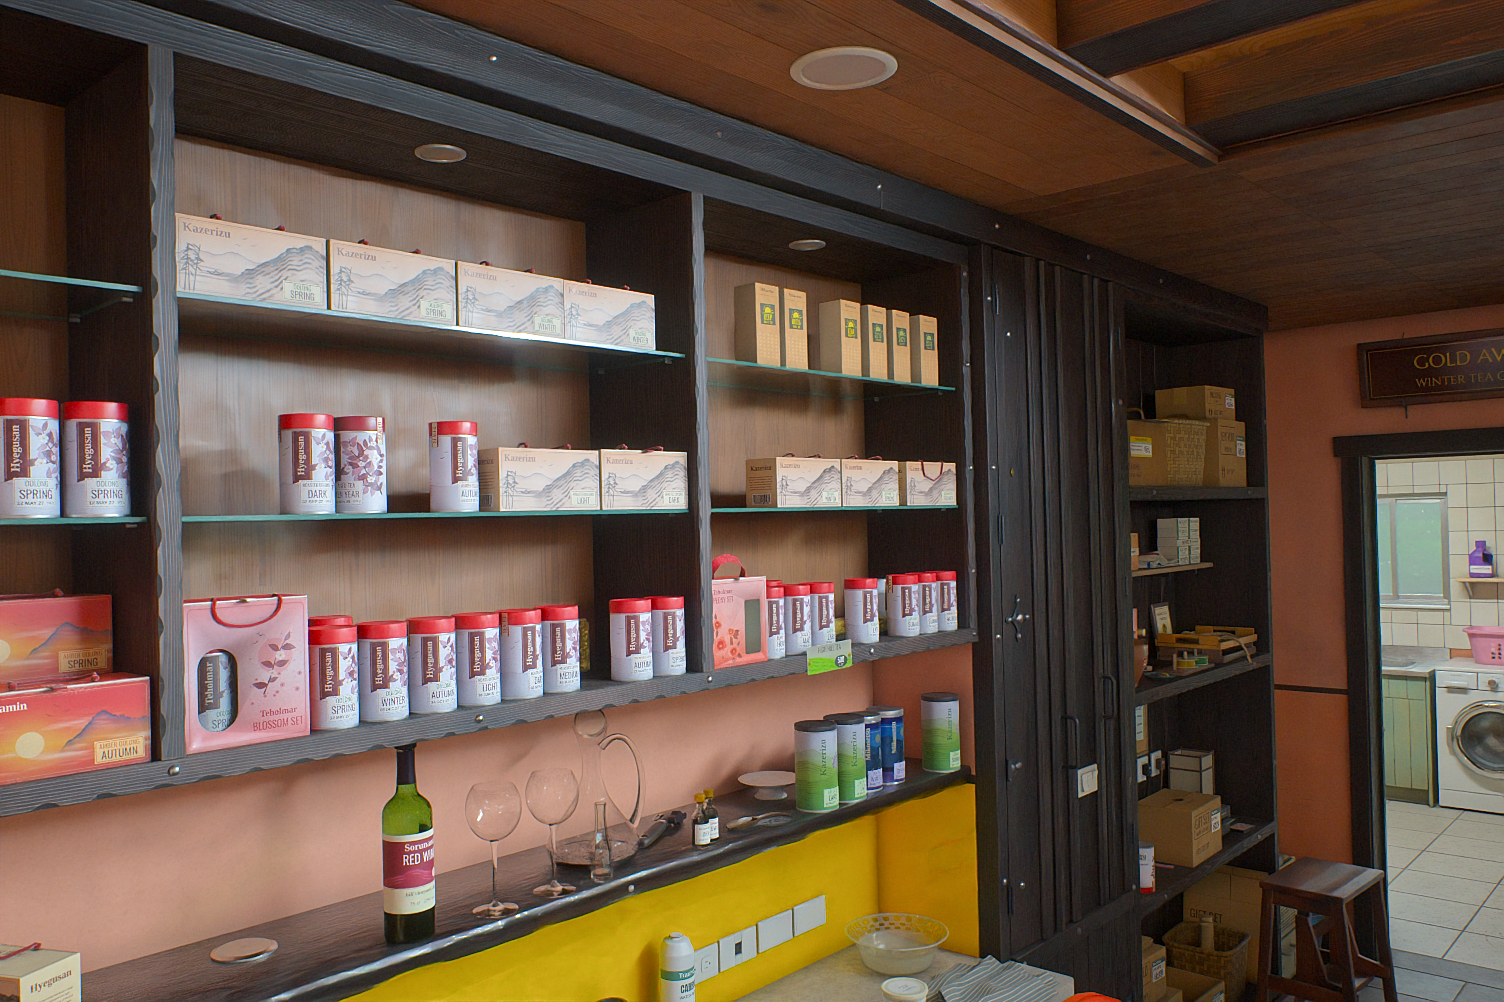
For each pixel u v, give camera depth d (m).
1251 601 4.263
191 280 1.474
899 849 2.959
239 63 1.497
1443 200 2.818
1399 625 7.576
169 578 1.417
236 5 1.437
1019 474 2.892
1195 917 4.372
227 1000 1.518
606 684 1.980
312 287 1.597
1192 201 2.773
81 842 1.627
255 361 1.809
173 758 1.415
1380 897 3.937
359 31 1.561
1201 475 3.910
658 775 2.449
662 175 2.056
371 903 1.898
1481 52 1.958
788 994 2.620
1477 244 3.308
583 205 2.185
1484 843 6.187
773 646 2.288
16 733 1.303
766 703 2.710
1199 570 4.391
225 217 1.780
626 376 2.234
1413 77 2.068
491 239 2.145
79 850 1.624
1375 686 4.705
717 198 2.162
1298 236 3.160
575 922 2.267
